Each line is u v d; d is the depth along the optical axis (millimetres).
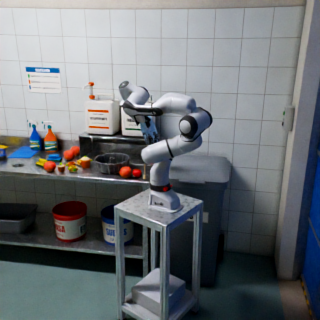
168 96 1876
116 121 2870
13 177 3395
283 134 2782
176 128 2935
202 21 2646
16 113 3181
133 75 2869
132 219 2078
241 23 2599
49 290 2697
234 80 2728
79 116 3072
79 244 2868
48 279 2816
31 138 3106
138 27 2748
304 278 2734
